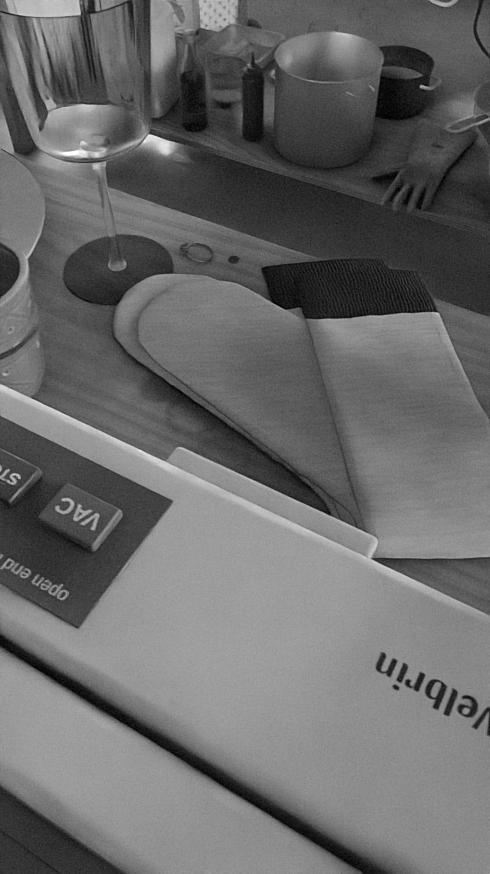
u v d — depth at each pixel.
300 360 0.437
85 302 0.482
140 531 0.289
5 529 0.291
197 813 0.229
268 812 0.248
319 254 1.929
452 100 1.984
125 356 0.451
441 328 0.458
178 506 0.297
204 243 0.519
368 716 0.245
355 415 0.406
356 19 2.807
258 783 0.234
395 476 0.380
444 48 2.648
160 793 0.233
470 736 0.240
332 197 2.087
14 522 0.293
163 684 0.252
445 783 0.231
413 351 0.442
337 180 1.756
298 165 1.798
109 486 0.303
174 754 0.261
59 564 0.281
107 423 0.418
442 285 1.846
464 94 2.003
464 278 1.861
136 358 0.446
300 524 0.302
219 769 0.240
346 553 0.283
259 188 2.120
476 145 1.843
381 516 0.361
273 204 2.070
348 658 0.257
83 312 0.476
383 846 0.221
